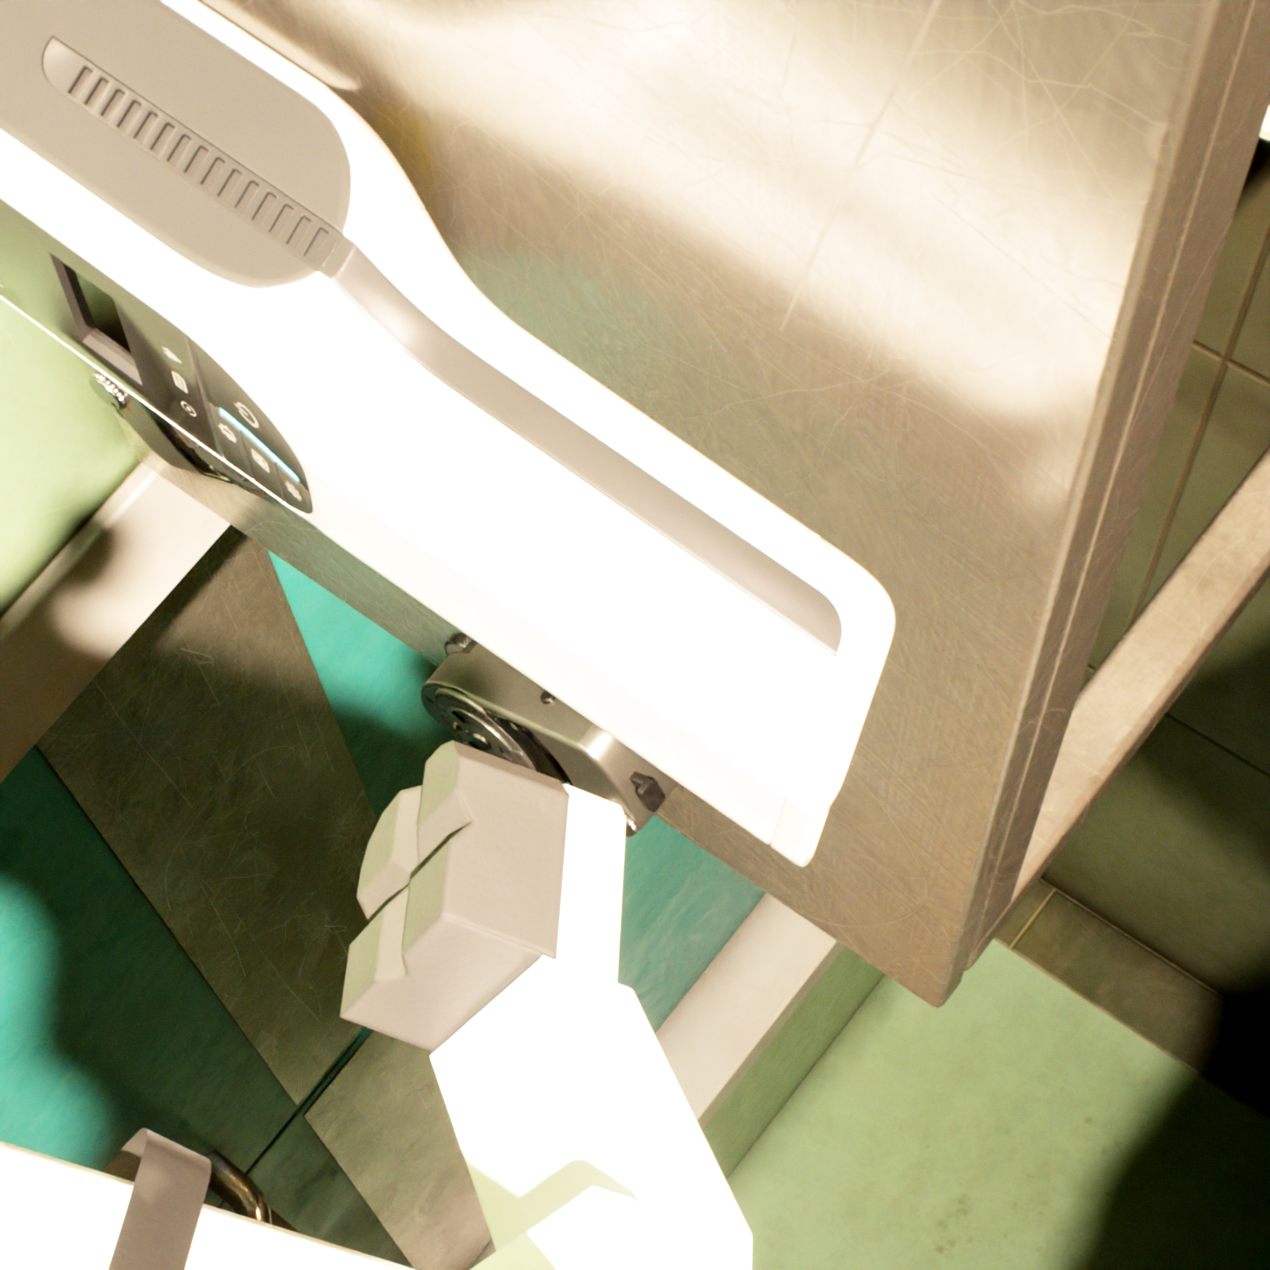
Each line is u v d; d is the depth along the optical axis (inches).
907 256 12.25
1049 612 14.43
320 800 45.85
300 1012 52.25
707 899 79.23
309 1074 55.36
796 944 85.78
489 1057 6.24
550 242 15.01
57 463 25.99
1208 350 64.43
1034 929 102.88
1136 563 76.25
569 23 12.73
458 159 14.97
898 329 12.90
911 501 14.41
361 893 6.65
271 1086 53.77
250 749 41.77
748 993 85.38
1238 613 23.14
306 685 42.10
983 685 15.82
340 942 51.67
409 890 6.21
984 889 19.73
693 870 75.08
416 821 6.51
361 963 6.41
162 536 28.14
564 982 5.95
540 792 6.27
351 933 51.91
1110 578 15.49
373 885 6.58
